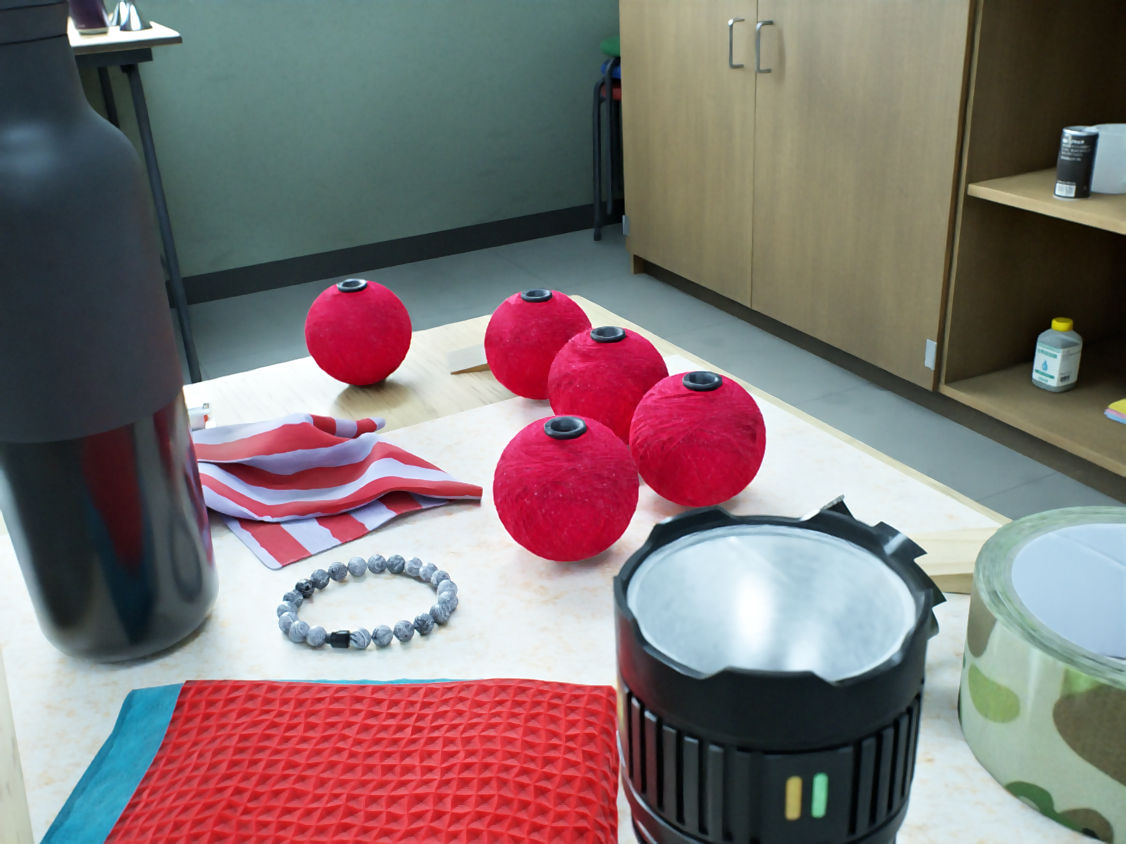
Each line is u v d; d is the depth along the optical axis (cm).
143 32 207.7
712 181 248.5
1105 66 191.3
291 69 280.8
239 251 291.1
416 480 50.4
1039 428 183.8
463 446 56.4
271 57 277.6
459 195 313.6
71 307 34.9
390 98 294.9
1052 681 30.7
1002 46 179.1
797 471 52.1
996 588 33.7
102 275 35.2
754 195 235.8
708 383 47.7
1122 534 36.7
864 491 50.1
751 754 16.9
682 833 18.2
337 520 50.0
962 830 32.1
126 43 198.0
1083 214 167.8
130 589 39.3
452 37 296.7
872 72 196.4
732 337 249.2
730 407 46.6
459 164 310.3
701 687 16.6
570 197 329.9
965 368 202.5
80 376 35.8
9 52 32.8
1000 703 32.8
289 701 35.1
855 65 199.8
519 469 43.5
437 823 30.1
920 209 193.9
